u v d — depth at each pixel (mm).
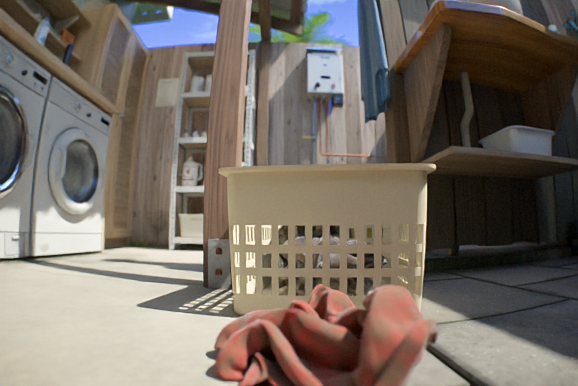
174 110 2572
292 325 318
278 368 282
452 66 1001
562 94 882
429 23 777
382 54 987
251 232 684
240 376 270
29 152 997
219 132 804
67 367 239
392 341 217
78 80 1252
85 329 360
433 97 885
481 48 858
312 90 2502
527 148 835
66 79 1206
